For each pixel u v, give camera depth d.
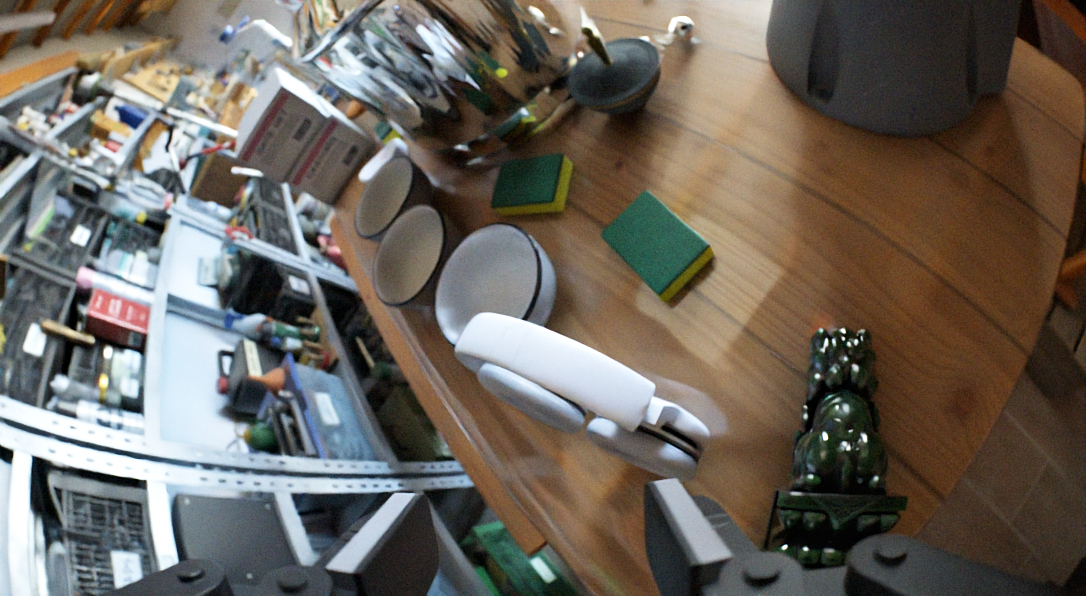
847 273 0.265
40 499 0.236
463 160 0.485
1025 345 0.167
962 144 0.225
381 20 0.282
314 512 0.967
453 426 0.842
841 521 0.143
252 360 1.109
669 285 0.317
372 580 0.052
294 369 0.987
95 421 0.378
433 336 0.458
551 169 0.411
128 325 0.582
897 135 0.263
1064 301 0.383
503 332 0.223
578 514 0.315
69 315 0.518
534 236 0.426
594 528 0.304
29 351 0.329
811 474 0.167
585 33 0.330
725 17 0.390
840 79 0.261
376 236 0.478
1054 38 0.216
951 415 0.193
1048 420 0.467
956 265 0.216
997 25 0.151
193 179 1.742
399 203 0.553
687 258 0.313
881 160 0.267
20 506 0.146
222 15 4.009
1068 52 0.217
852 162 0.282
